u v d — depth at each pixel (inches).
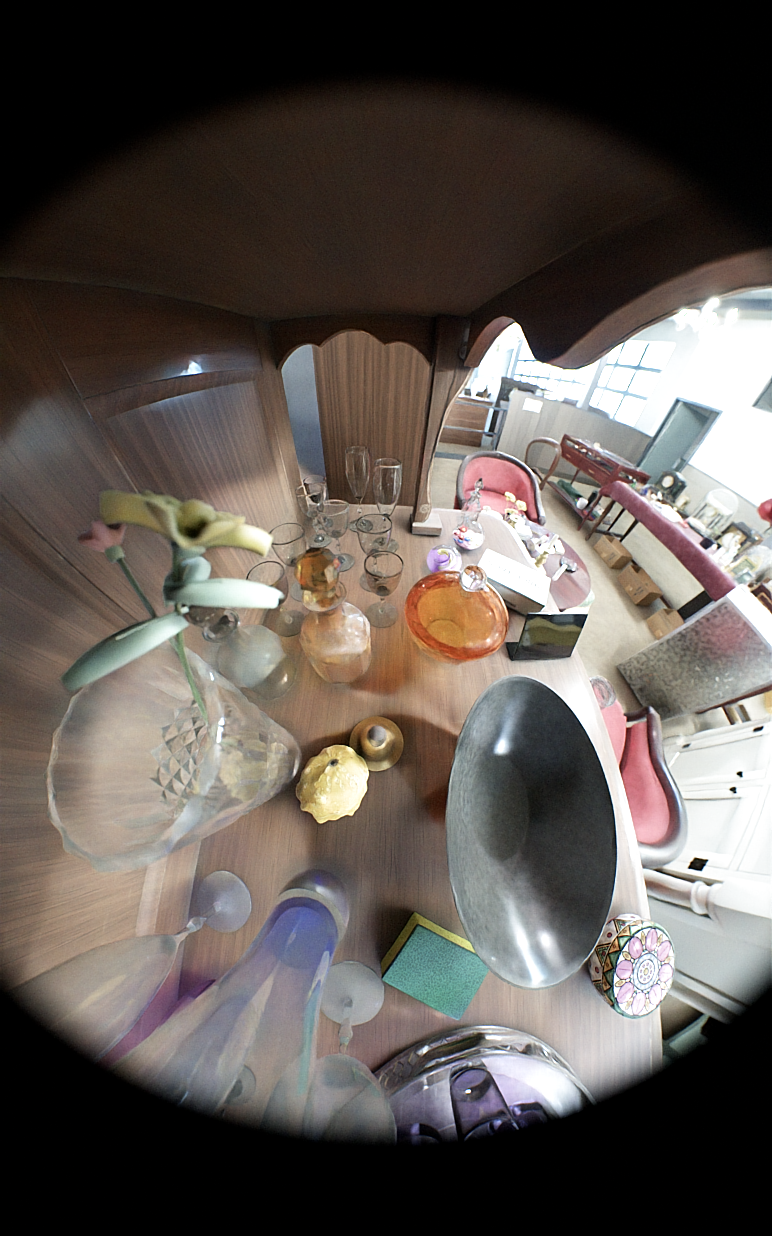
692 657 32.35
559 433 120.60
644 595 63.29
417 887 5.88
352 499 25.52
